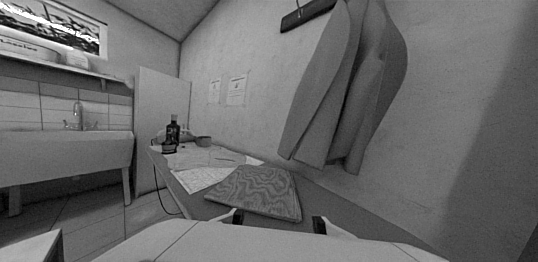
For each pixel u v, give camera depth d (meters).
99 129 1.051
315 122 0.307
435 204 0.265
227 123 0.785
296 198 0.276
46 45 0.805
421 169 0.278
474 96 0.237
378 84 0.264
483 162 0.230
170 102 1.083
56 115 0.880
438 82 0.264
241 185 0.303
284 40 0.514
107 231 0.732
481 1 0.233
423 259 0.059
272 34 0.555
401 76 0.297
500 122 0.220
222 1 0.832
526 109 0.206
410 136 0.289
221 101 0.834
